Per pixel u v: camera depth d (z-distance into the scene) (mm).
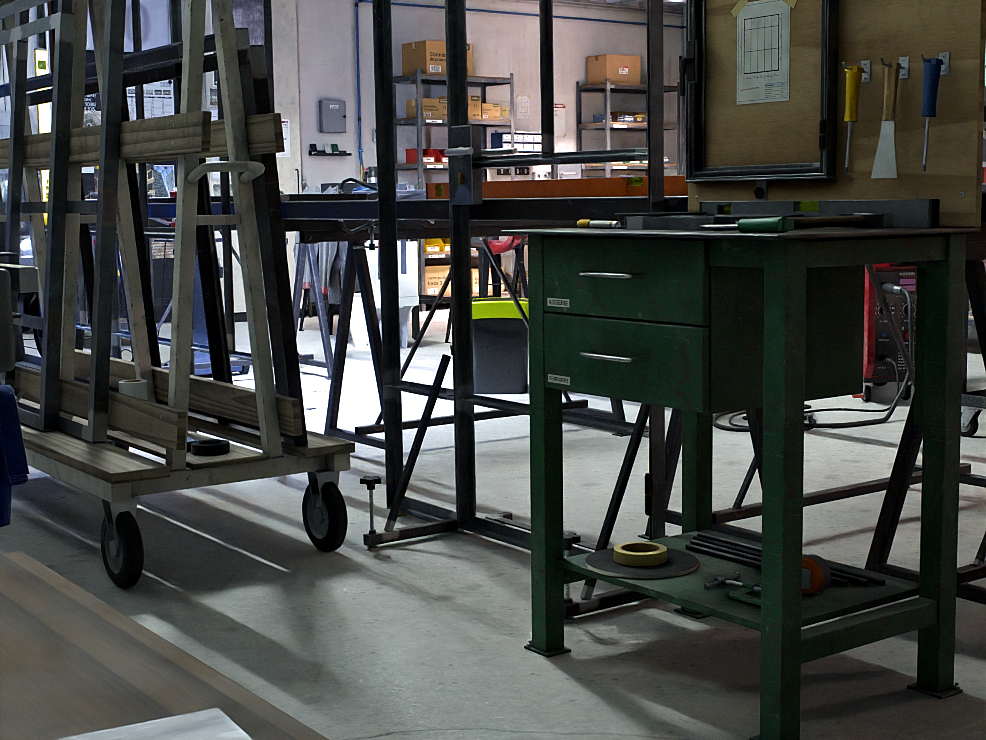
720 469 4894
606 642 3005
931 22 2590
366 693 2712
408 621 3173
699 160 3095
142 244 4385
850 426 5746
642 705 2629
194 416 4207
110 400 3786
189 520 4212
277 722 331
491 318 6796
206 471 3568
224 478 3599
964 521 4069
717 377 2500
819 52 2808
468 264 3880
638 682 2754
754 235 2287
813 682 2740
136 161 4164
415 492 4575
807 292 2619
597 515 4209
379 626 3138
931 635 2654
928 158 2620
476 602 3316
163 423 3497
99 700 348
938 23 2578
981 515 4141
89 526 4150
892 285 6153
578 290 2742
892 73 2618
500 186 4175
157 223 7081
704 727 2515
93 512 4338
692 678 2772
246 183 3567
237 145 3543
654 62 3185
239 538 3978
